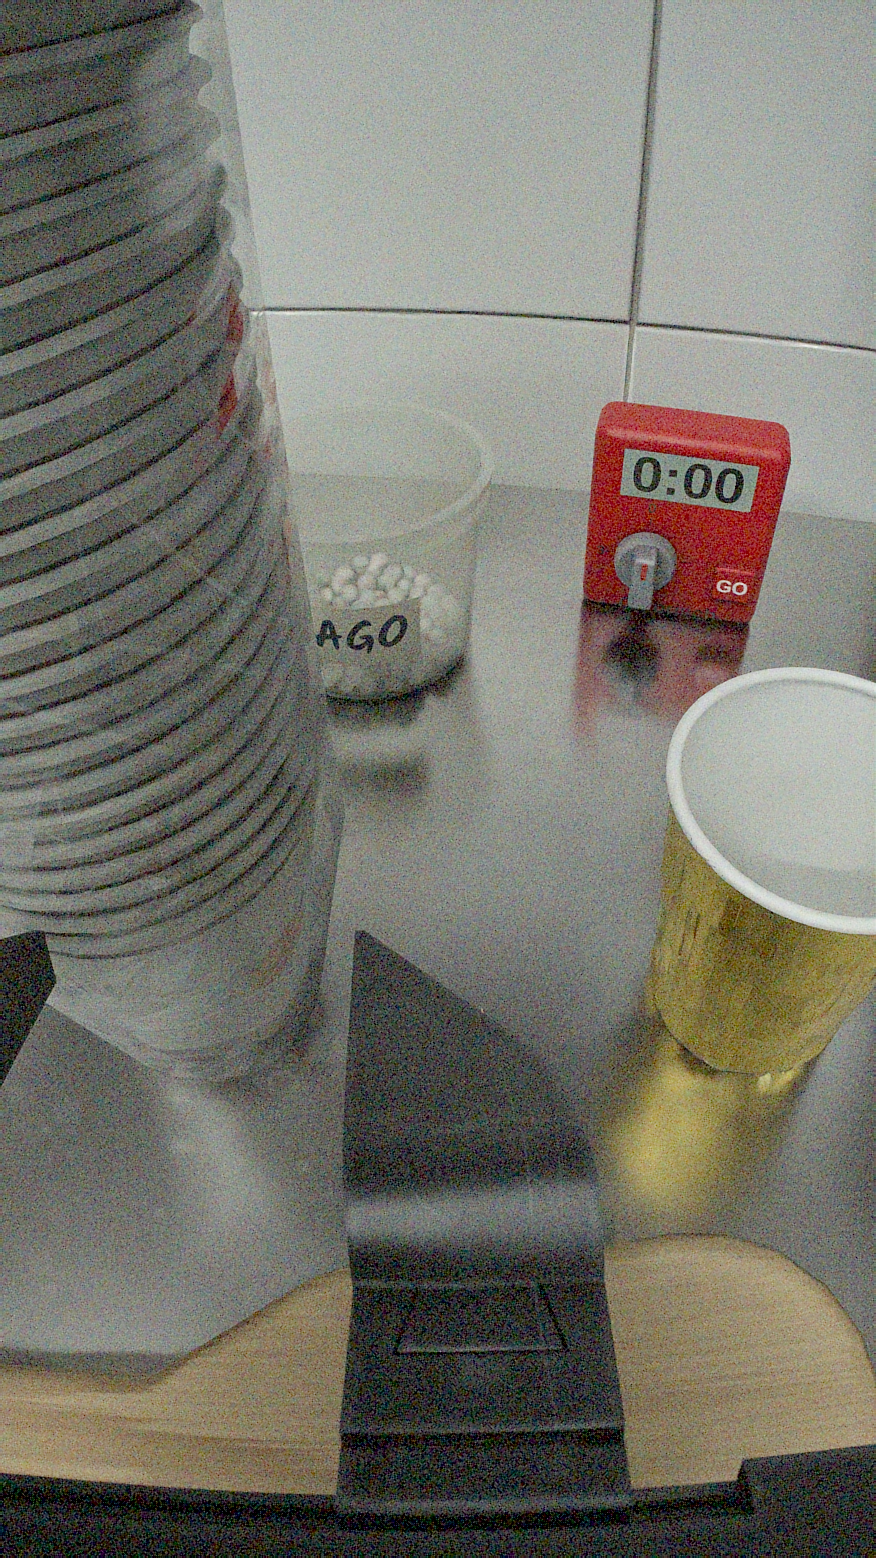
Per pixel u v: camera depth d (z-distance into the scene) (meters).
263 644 0.164
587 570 0.382
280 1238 0.230
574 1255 0.066
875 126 0.309
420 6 0.304
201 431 0.126
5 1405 0.160
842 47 0.291
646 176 0.344
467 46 0.313
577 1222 0.066
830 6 0.282
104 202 0.095
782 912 0.182
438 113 0.334
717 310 0.379
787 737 0.242
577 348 0.405
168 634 0.139
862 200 0.332
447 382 0.428
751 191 0.338
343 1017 0.272
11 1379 0.164
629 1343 0.149
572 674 0.366
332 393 0.440
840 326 0.374
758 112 0.314
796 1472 0.052
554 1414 0.056
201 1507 0.054
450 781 0.331
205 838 0.172
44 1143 0.245
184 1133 0.248
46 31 0.081
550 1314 0.063
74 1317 0.215
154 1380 0.160
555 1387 0.058
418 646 0.335
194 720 0.152
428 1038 0.093
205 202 0.106
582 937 0.289
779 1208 0.231
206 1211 0.234
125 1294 0.219
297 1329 0.162
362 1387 0.058
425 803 0.325
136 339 0.110
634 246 0.365
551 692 0.359
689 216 0.351
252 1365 0.159
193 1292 0.220
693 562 0.364
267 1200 0.236
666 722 0.348
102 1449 0.153
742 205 0.343
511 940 0.288
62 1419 0.157
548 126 0.332
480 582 0.405
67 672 0.128
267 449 0.152
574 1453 0.054
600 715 0.351
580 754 0.338
